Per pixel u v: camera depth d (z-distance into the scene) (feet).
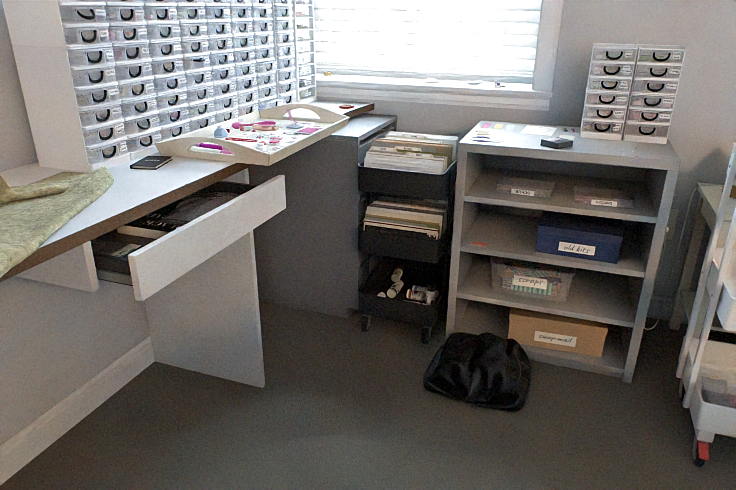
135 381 5.817
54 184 3.698
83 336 5.204
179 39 4.872
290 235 6.833
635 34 6.080
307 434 5.116
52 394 4.962
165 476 4.648
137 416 5.322
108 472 4.683
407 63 7.689
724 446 5.015
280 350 6.360
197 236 3.752
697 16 5.833
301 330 6.755
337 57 8.037
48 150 4.264
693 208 6.505
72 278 3.450
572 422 5.291
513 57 7.185
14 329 4.518
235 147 4.413
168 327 5.881
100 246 3.940
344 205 6.428
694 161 6.327
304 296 7.096
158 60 4.666
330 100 7.534
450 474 4.690
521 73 7.416
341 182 6.335
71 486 4.544
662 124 5.493
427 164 5.847
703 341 4.654
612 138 5.698
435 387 5.599
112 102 4.264
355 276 6.725
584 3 6.139
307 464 4.781
